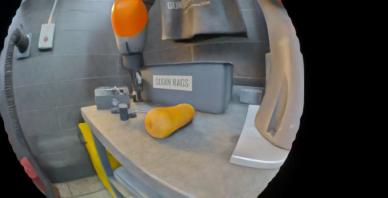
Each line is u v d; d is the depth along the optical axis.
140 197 0.275
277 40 0.098
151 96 0.476
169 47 0.838
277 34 0.094
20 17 0.260
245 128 0.164
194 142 0.183
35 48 0.496
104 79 0.962
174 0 0.558
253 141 0.117
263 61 0.388
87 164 0.811
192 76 0.347
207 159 0.131
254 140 0.118
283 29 0.070
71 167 0.684
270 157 0.061
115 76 1.037
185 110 0.241
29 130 0.447
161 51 0.896
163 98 0.434
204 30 0.440
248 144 0.116
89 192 0.581
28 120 0.455
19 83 0.404
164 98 0.431
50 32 0.527
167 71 0.411
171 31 0.598
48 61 0.600
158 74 0.440
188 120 0.242
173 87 0.399
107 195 0.607
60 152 0.639
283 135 0.063
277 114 0.101
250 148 0.105
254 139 0.120
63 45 0.676
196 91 0.342
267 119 0.119
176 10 0.568
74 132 0.763
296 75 0.054
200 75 0.328
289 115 0.063
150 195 0.268
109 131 0.234
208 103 0.317
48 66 0.604
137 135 0.222
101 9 0.855
